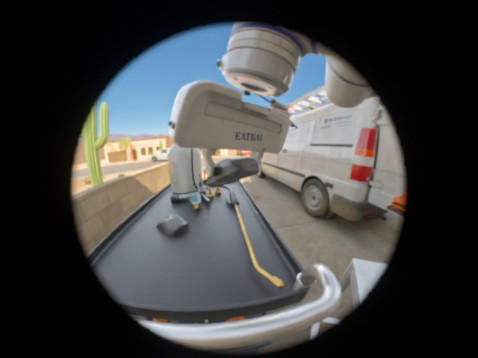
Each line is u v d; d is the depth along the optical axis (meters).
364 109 1.006
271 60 0.103
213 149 0.164
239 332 0.070
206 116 0.128
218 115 0.137
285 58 0.103
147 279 0.182
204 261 0.239
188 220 0.388
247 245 0.265
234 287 0.186
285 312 0.085
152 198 0.516
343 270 0.964
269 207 2.386
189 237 0.309
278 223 1.856
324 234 1.539
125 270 0.188
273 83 0.124
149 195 2.238
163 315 0.127
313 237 1.502
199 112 0.121
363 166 1.091
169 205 0.489
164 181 2.998
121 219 1.407
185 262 0.232
